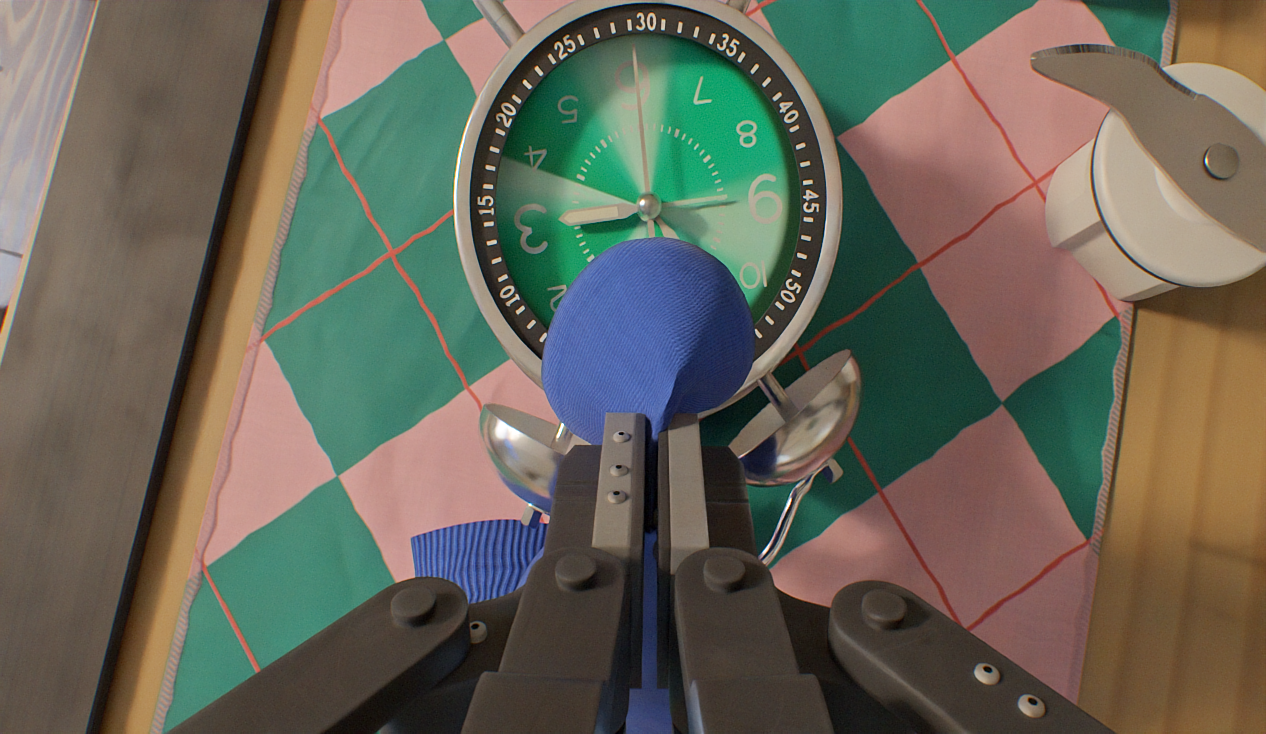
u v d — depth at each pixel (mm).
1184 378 278
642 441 134
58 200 275
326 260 279
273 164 283
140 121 278
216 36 281
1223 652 268
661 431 137
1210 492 274
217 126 278
